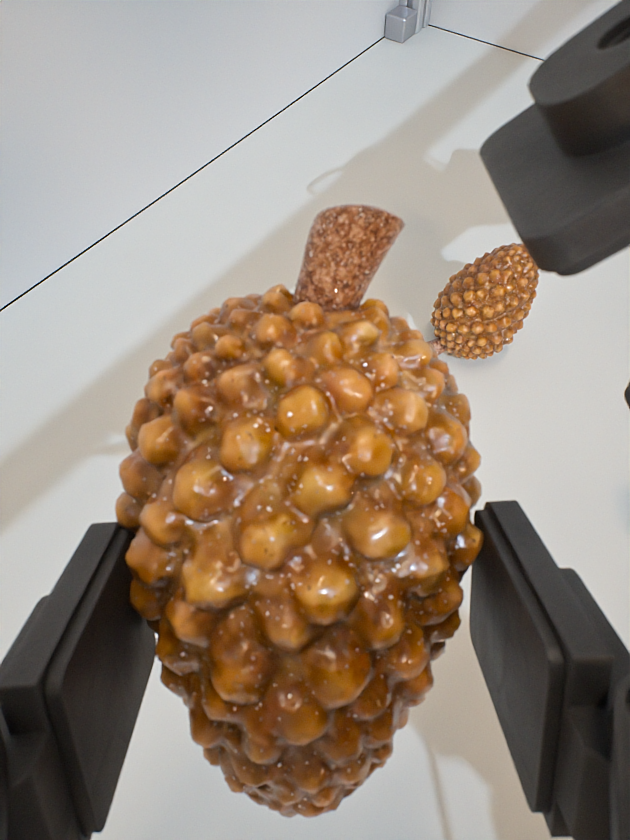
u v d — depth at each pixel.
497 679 0.104
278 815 0.323
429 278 0.543
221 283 0.544
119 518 0.108
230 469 0.088
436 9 0.782
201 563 0.090
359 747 0.097
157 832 0.320
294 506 0.087
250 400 0.091
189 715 0.104
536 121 0.082
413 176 0.625
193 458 0.091
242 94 0.635
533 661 0.085
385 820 0.321
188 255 0.566
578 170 0.069
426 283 0.539
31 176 0.493
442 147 0.651
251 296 0.112
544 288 0.533
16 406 0.474
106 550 0.105
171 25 0.528
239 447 0.086
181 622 0.091
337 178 0.626
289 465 0.089
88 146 0.521
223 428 0.090
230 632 0.092
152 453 0.093
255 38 0.612
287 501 0.088
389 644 0.092
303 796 0.102
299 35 0.660
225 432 0.089
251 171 0.635
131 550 0.100
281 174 0.631
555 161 0.073
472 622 0.120
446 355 0.493
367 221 0.099
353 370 0.090
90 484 0.434
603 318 0.512
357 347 0.096
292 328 0.096
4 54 0.433
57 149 0.500
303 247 0.569
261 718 0.094
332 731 0.095
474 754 0.337
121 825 0.322
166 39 0.531
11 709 0.079
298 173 0.632
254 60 0.625
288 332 0.095
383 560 0.090
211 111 0.612
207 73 0.585
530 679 0.087
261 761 0.096
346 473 0.087
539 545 0.098
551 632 0.082
